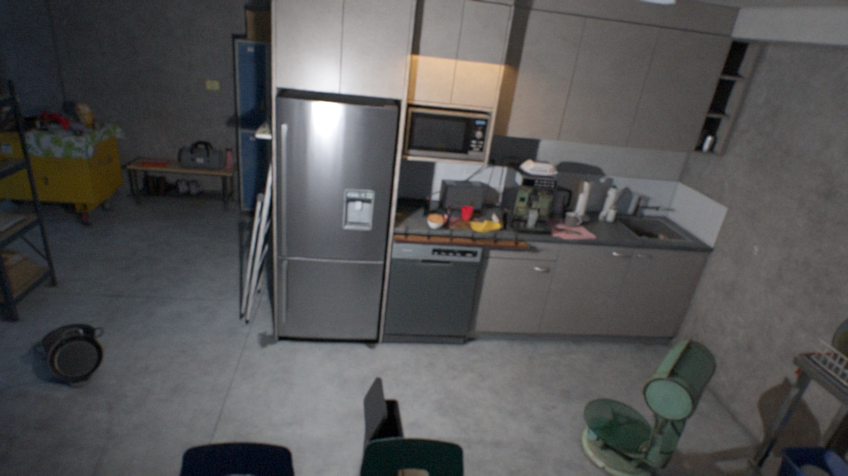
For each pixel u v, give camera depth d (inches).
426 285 130.34
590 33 117.78
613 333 147.53
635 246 134.11
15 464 90.89
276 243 121.65
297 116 107.12
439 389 123.36
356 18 101.96
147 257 166.91
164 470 93.59
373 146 111.71
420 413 115.07
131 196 213.54
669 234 149.01
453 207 139.86
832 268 102.77
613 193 146.16
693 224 145.63
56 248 165.41
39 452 93.83
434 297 132.21
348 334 132.90
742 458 113.09
